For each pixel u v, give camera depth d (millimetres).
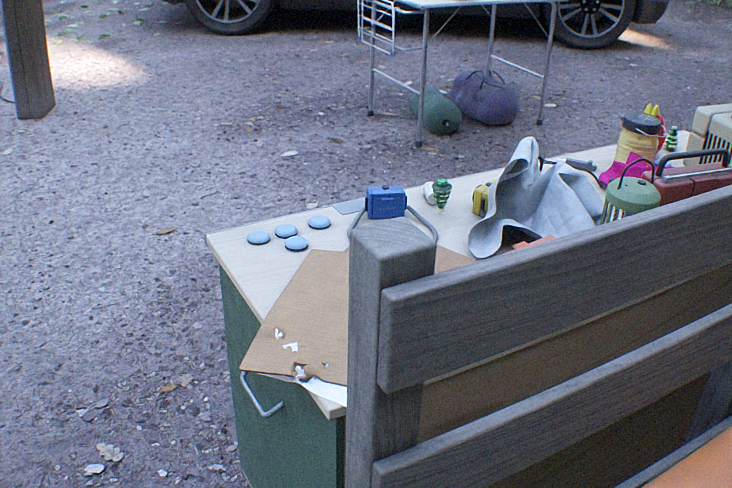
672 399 1323
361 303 649
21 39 3424
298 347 918
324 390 854
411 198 1320
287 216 1244
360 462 747
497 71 4586
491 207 1201
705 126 1366
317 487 983
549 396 809
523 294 677
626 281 763
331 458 895
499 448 791
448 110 3456
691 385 1342
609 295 758
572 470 1237
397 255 602
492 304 660
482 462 788
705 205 780
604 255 717
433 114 3454
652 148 1401
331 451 888
